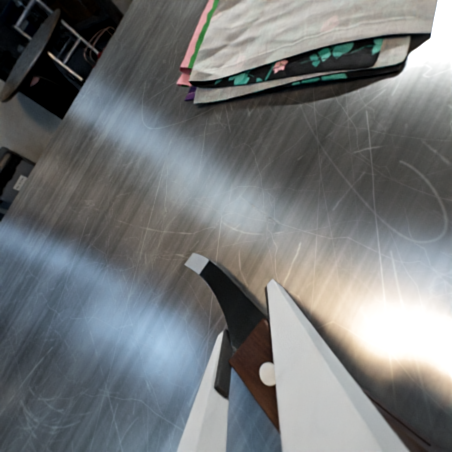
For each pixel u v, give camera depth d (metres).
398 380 0.083
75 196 0.269
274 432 0.097
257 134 0.155
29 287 0.253
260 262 0.125
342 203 0.113
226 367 0.093
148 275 0.165
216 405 0.079
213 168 0.166
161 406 0.127
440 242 0.089
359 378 0.088
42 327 0.214
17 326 0.238
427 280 0.088
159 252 0.167
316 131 0.133
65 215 0.266
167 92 0.237
